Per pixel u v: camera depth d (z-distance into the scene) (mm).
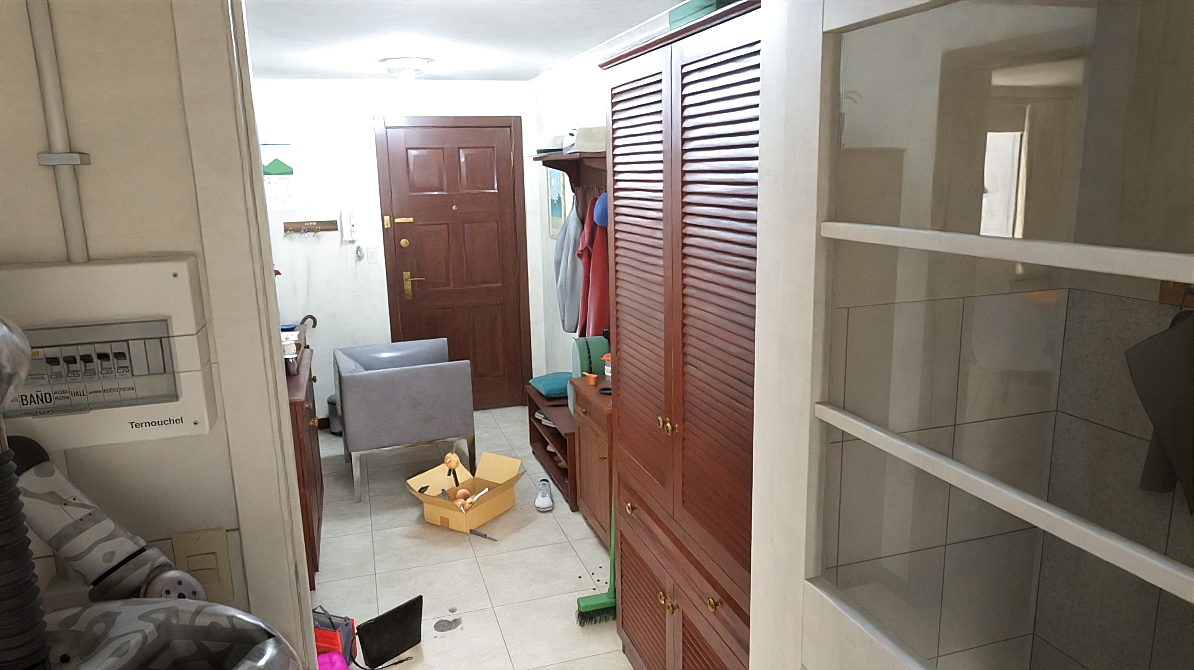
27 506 846
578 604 3045
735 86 1687
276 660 694
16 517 663
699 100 1843
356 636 3036
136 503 1092
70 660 714
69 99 978
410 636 2934
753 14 1569
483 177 5532
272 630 741
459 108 5388
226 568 1139
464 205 5526
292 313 5316
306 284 5308
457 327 5679
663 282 2160
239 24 1053
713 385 1906
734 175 1719
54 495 857
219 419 1103
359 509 4184
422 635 3032
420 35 3517
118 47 983
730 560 1892
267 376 1112
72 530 853
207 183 1029
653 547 2413
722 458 1905
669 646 2352
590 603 3030
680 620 2246
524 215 5650
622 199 2436
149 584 862
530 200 5658
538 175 5633
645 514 2461
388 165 5320
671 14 2308
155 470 1091
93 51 976
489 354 5793
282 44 3667
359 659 2892
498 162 5540
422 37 3571
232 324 1072
